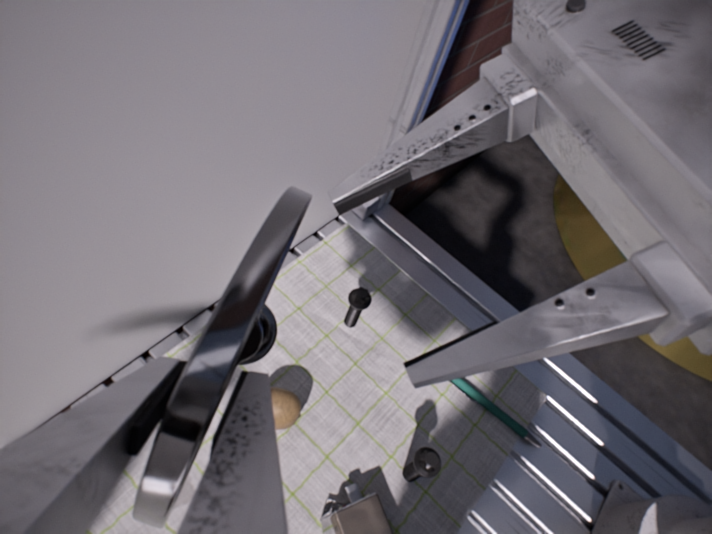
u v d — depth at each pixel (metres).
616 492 0.515
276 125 0.407
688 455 0.564
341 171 0.570
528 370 0.584
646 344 1.566
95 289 0.371
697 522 0.411
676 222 0.138
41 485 0.071
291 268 0.595
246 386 0.119
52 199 0.285
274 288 0.574
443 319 0.599
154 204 0.357
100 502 0.087
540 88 0.171
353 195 0.180
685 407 1.460
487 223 1.728
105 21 0.238
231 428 0.098
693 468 0.556
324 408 0.505
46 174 0.271
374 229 0.660
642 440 0.563
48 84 0.237
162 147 0.324
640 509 0.450
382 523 0.428
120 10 0.240
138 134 0.301
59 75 0.238
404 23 0.452
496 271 1.610
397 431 0.508
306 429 0.489
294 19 0.337
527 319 0.141
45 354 0.379
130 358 0.487
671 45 0.143
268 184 0.462
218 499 0.076
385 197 0.664
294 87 0.390
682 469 0.552
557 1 0.162
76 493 0.076
